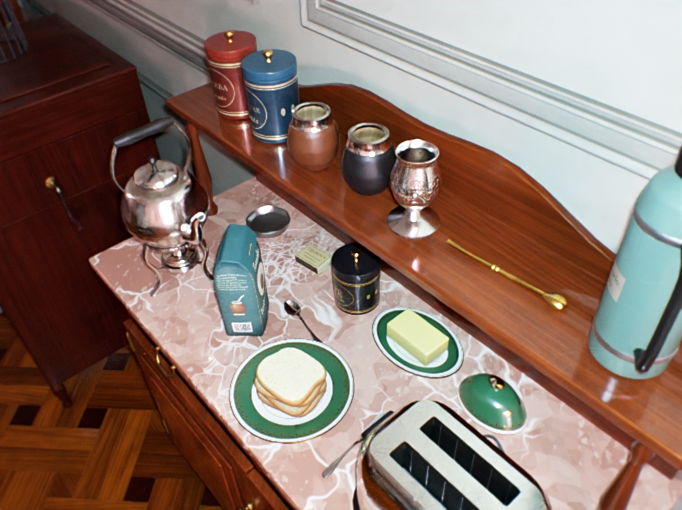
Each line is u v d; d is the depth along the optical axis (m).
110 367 2.144
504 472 0.740
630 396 0.691
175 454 1.885
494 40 0.860
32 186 1.560
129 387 2.077
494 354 1.093
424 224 0.913
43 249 1.662
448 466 0.749
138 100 1.635
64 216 1.655
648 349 0.616
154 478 1.829
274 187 1.461
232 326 1.121
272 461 0.958
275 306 1.203
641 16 0.692
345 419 1.008
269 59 1.050
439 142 0.947
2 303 1.669
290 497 0.918
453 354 1.085
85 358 1.956
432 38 0.944
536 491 0.721
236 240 1.055
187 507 1.758
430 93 1.006
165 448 1.901
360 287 1.122
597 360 0.724
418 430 0.787
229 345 1.135
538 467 0.932
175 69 1.744
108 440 1.930
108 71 1.560
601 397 0.691
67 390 2.079
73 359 1.919
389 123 1.018
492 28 0.853
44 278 1.709
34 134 1.498
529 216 0.875
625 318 0.659
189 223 1.104
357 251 1.122
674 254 0.581
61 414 2.009
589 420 0.982
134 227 1.096
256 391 1.033
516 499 0.715
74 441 1.933
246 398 1.029
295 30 1.212
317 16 1.124
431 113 1.026
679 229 0.565
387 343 1.109
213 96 1.260
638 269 0.618
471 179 0.931
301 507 0.903
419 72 0.980
